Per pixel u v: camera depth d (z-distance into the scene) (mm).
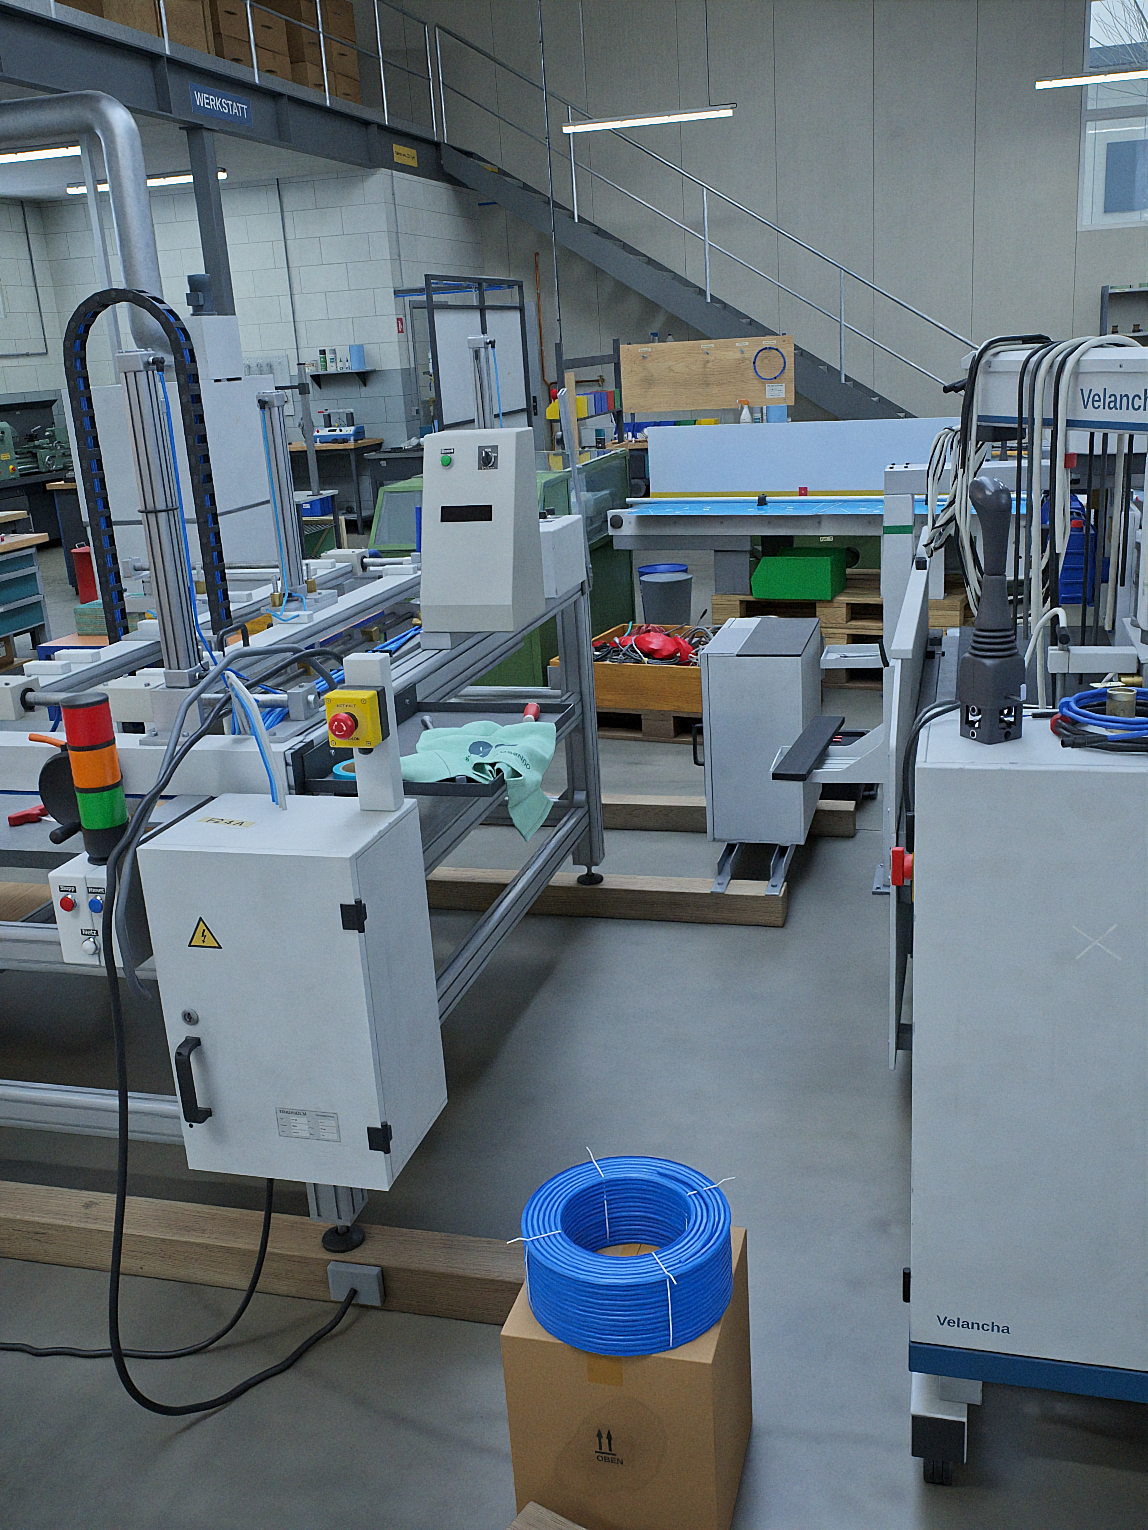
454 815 2992
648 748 5865
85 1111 2624
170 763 2138
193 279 7722
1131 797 1641
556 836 3842
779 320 14924
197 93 10025
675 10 14289
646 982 3749
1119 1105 1759
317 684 2634
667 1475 1923
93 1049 3572
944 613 6342
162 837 2070
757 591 6641
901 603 3987
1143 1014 1715
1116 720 1679
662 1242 2080
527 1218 1984
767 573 6593
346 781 2275
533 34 14715
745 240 14772
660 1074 3279
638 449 10942
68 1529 2097
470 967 3152
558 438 3698
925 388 14741
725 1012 3557
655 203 14899
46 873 4848
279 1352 2442
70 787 2273
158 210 13553
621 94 14664
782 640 4266
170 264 13686
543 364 15645
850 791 4917
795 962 3811
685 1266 1855
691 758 5691
